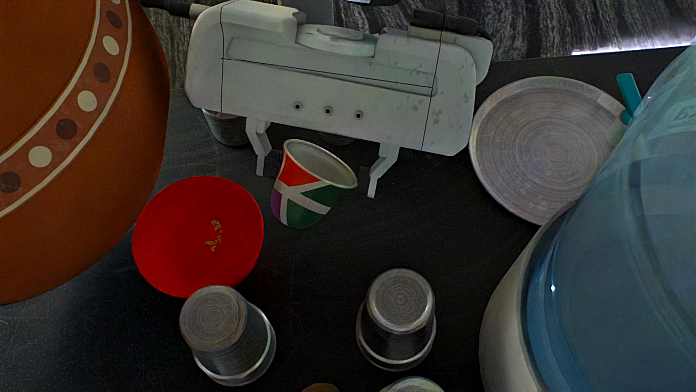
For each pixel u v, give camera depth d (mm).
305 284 596
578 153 651
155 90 415
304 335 573
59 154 344
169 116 692
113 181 385
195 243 560
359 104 408
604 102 675
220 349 442
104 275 606
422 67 393
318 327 576
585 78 700
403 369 526
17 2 332
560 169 642
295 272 602
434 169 651
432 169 651
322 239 617
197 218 570
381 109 407
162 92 428
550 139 660
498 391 499
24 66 325
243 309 453
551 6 1736
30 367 567
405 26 1717
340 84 404
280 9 411
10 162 327
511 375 457
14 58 323
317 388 509
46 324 585
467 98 398
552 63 711
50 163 341
